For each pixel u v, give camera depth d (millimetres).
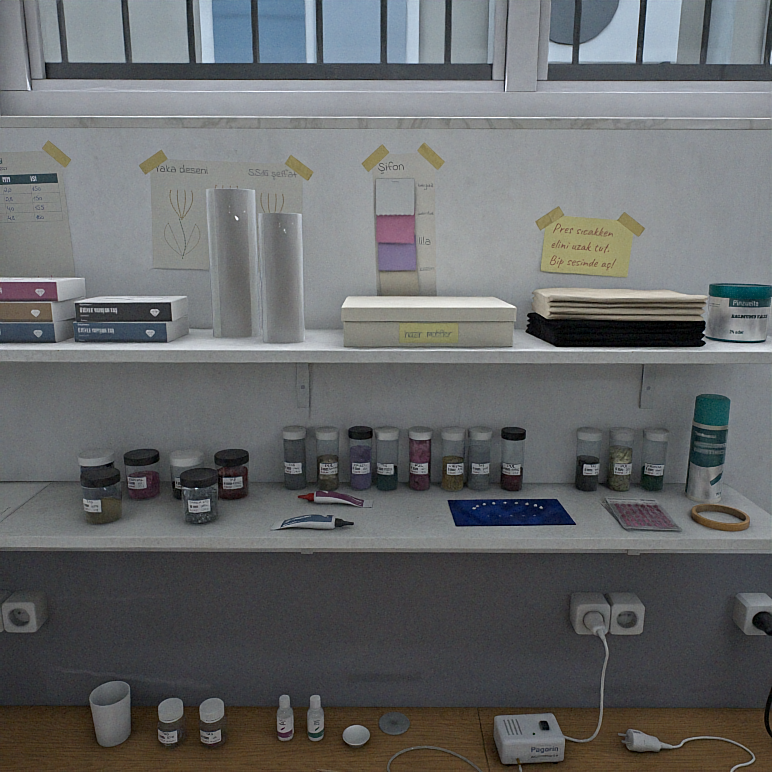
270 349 980
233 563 1320
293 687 1379
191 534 1048
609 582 1328
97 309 1034
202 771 1213
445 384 1243
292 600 1337
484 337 1004
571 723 1336
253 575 1326
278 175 1164
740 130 1148
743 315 1047
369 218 1180
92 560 1320
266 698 1385
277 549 1314
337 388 1245
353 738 1289
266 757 1246
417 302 1061
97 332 1042
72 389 1246
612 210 1176
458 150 1156
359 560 1319
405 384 1243
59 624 1349
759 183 1166
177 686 1379
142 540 1041
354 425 1260
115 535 1043
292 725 1287
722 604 1337
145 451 1206
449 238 1187
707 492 1177
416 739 1292
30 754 1252
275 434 1264
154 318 1043
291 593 1334
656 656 1362
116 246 1191
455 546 1042
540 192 1170
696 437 1175
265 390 1246
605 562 1319
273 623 1348
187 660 1366
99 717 1252
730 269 1198
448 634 1353
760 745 1279
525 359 979
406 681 1376
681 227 1182
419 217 1179
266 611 1342
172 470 1280
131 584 1330
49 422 1260
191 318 1218
